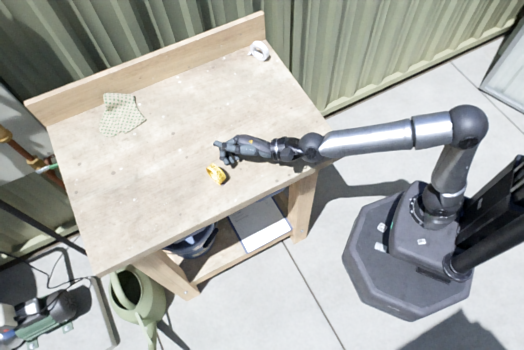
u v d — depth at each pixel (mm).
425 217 1193
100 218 960
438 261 1149
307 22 1487
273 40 1468
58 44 1061
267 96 1129
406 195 1252
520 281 1712
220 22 1280
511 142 2047
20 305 1444
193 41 1102
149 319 1547
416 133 825
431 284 1465
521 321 1636
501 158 2003
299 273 1747
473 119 788
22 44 1019
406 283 1468
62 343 1571
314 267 1758
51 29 1003
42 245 1783
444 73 2276
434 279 1473
